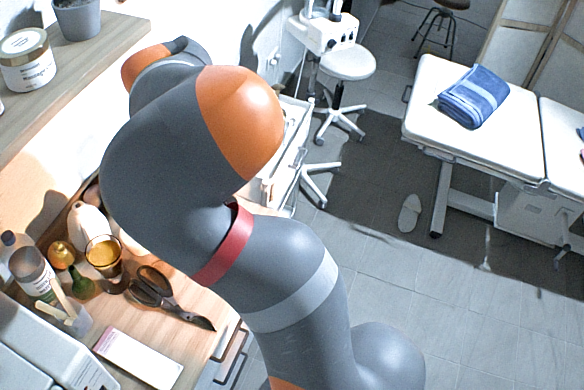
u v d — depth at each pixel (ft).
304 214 7.641
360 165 8.543
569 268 7.439
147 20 2.752
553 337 6.489
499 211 7.621
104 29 2.648
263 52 7.452
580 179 5.660
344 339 1.653
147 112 1.408
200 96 1.387
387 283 6.921
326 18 5.429
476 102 5.944
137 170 1.362
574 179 5.642
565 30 6.920
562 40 7.069
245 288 1.522
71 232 3.251
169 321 3.214
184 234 1.450
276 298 1.532
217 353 3.667
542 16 6.827
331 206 7.814
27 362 2.033
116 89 3.770
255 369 5.829
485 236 7.737
